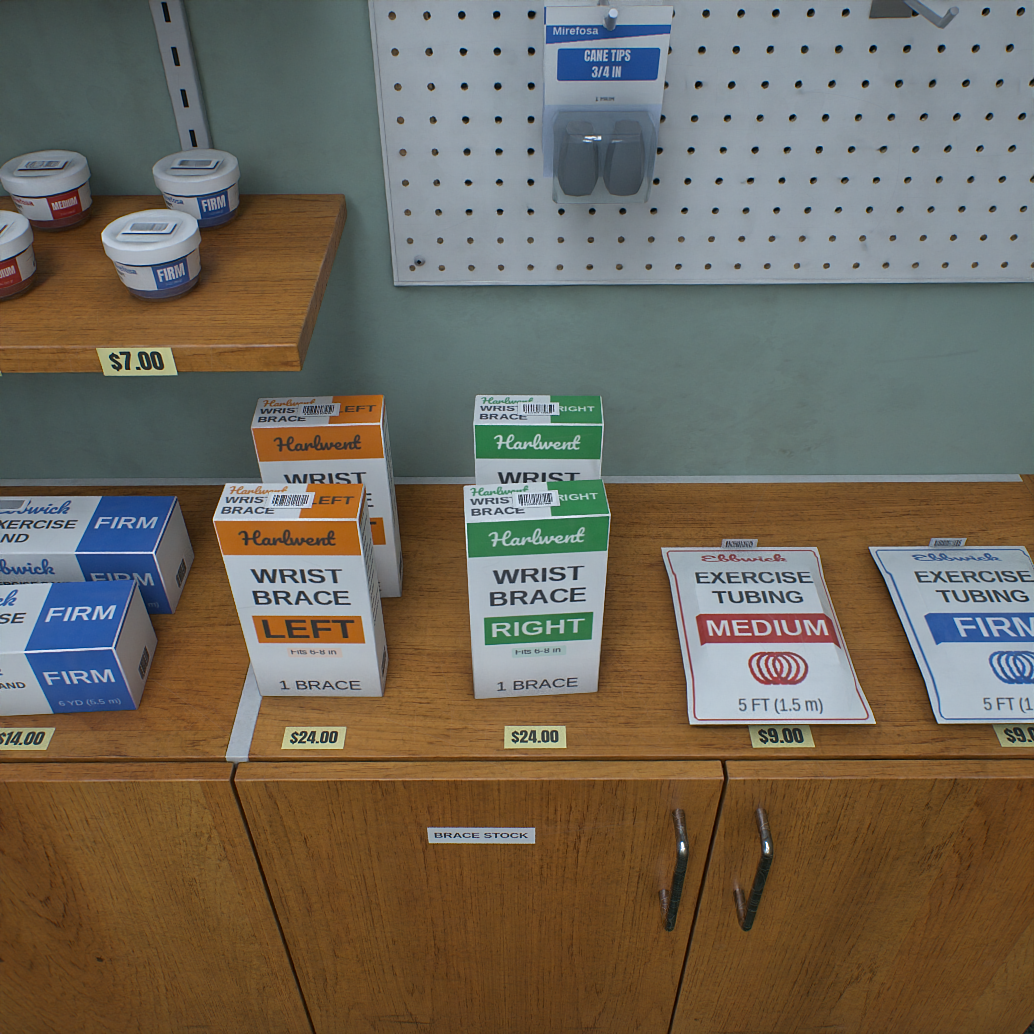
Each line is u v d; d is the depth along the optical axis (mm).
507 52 777
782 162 833
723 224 869
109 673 808
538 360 982
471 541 728
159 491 1059
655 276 901
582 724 826
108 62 801
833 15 759
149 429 1037
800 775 791
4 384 1001
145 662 863
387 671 870
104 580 895
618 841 848
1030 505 1032
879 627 906
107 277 744
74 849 857
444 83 792
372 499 859
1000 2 754
